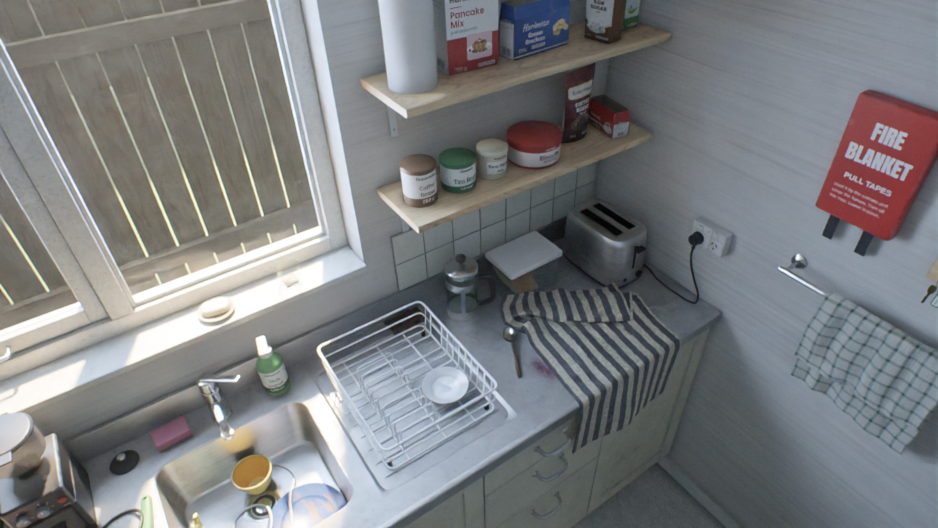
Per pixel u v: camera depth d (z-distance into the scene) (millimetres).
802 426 1707
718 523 2190
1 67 1033
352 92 1357
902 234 1272
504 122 1683
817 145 1358
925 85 1129
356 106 1382
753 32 1383
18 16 2138
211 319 1458
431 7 1196
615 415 1674
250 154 2948
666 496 2280
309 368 1655
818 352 1471
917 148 1148
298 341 1632
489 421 1514
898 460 1484
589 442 1691
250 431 1531
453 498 1440
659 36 1547
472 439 1472
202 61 2594
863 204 1279
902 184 1196
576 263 1967
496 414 1530
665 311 1812
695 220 1715
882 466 1530
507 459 1454
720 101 1530
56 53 2229
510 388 1588
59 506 1203
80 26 2266
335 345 1722
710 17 1462
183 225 2932
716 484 2144
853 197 1292
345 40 1283
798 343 1611
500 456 1426
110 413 1416
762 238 1582
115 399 1405
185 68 2568
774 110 1414
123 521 1306
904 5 1108
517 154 1587
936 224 1207
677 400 2053
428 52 1232
